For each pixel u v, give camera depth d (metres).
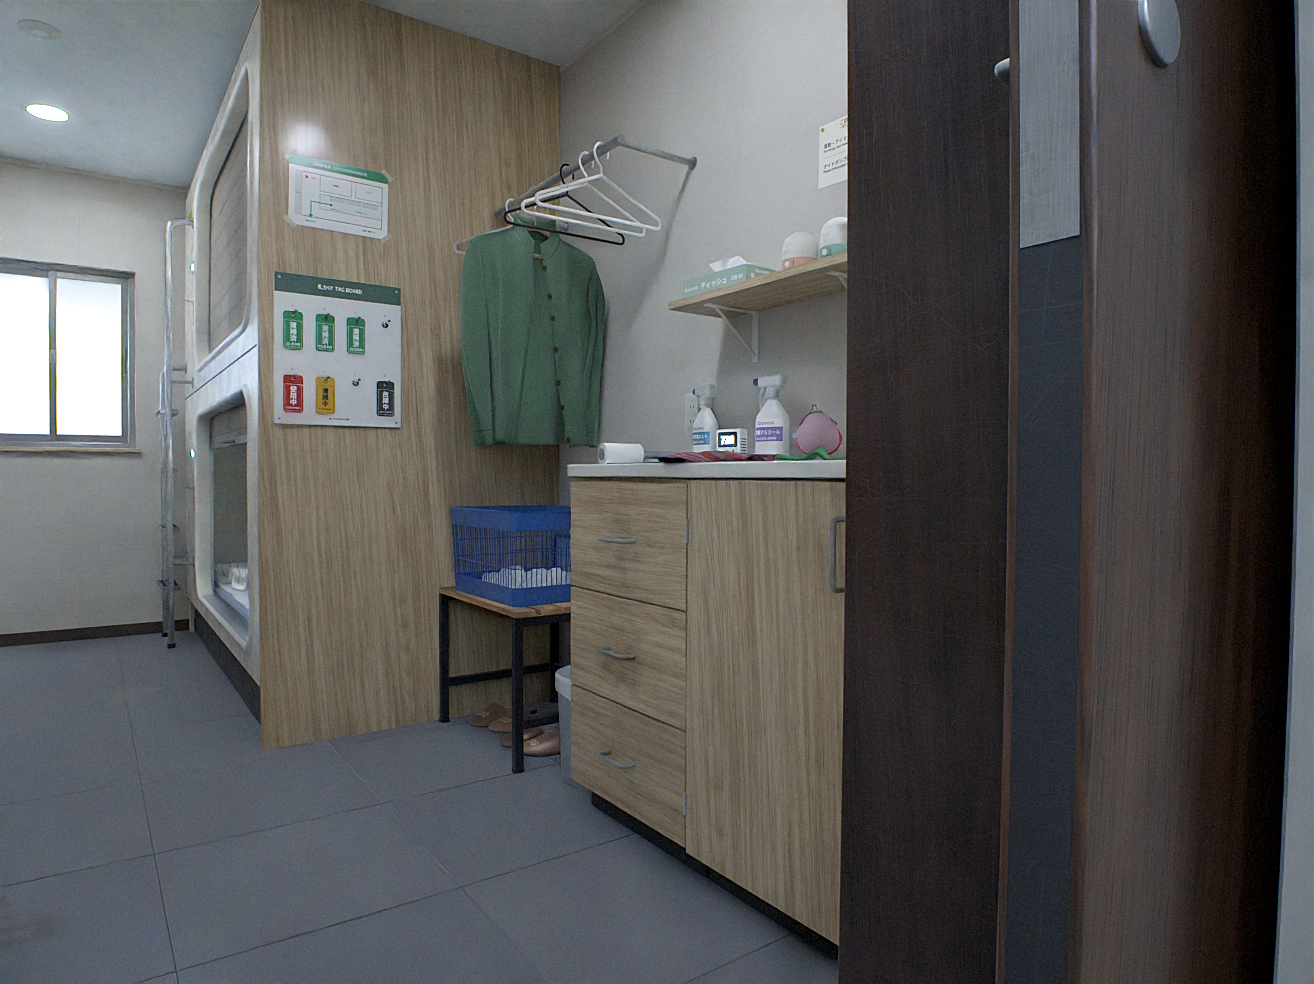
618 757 1.776
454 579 2.693
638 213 2.501
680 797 1.593
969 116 0.400
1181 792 0.326
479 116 2.707
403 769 2.217
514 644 2.186
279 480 2.364
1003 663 0.389
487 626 2.767
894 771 0.443
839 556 1.252
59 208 3.782
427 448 2.629
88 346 3.917
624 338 2.572
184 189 4.087
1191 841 0.334
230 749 2.357
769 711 1.383
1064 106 0.279
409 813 1.927
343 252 2.457
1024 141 0.291
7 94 3.035
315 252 2.409
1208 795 0.344
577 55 2.781
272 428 2.350
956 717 0.411
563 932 1.424
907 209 0.432
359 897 1.535
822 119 1.878
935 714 0.421
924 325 0.424
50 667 3.314
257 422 2.333
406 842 1.772
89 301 3.915
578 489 1.906
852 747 0.467
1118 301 0.282
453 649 2.696
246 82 2.567
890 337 0.442
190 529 3.928
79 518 3.863
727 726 1.473
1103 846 0.285
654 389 2.441
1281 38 0.385
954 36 0.406
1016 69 0.294
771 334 2.028
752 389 2.087
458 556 2.611
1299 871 0.335
